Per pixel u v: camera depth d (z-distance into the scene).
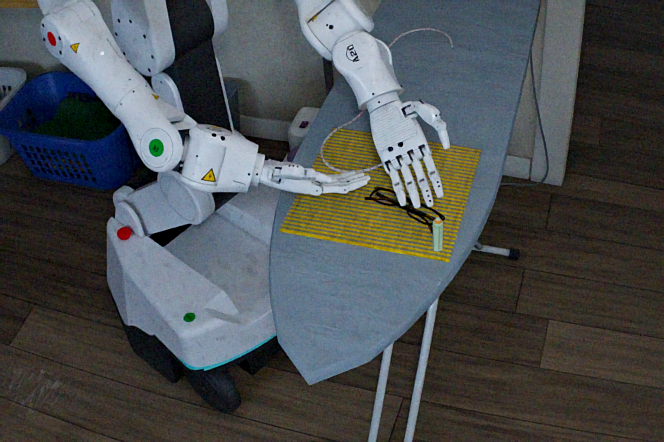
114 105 1.301
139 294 2.006
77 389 2.212
